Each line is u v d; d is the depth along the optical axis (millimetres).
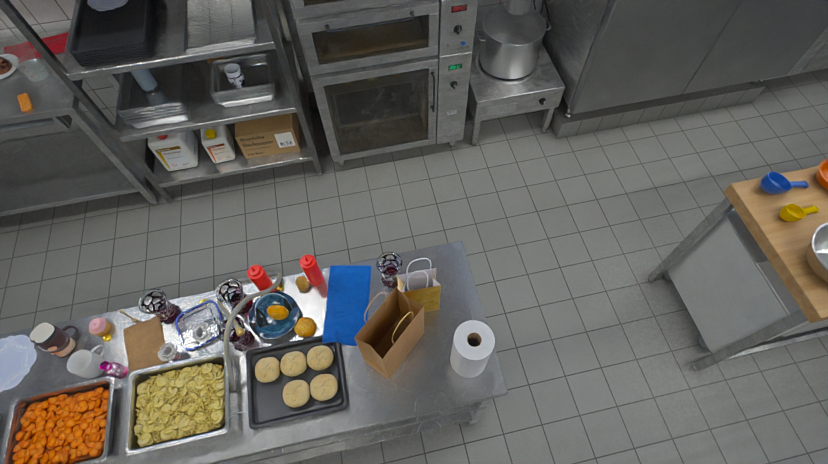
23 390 1602
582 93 2787
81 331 1701
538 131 3271
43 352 1665
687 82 2911
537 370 2475
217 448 1504
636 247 2819
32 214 3004
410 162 3158
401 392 1579
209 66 2743
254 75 2600
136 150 2988
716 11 2464
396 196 3026
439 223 2922
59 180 2883
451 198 3011
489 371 1608
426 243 2855
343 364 1627
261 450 1499
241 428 1532
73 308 2688
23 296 2729
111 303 2699
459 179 3083
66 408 1527
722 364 2475
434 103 2668
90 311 2677
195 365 1600
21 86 2318
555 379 2451
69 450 1476
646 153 3162
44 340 1544
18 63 2223
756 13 2539
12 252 2872
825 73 3498
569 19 2740
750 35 2674
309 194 3045
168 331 1695
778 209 1879
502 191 3031
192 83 2677
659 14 2398
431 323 1694
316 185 3078
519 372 2472
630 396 2404
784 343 2362
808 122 3270
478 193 3027
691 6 2399
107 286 2751
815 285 1719
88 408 1527
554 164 3130
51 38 2485
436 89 2645
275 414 1549
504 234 2877
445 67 2525
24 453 1468
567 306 2645
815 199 1899
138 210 3006
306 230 2914
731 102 3314
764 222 1851
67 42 2229
